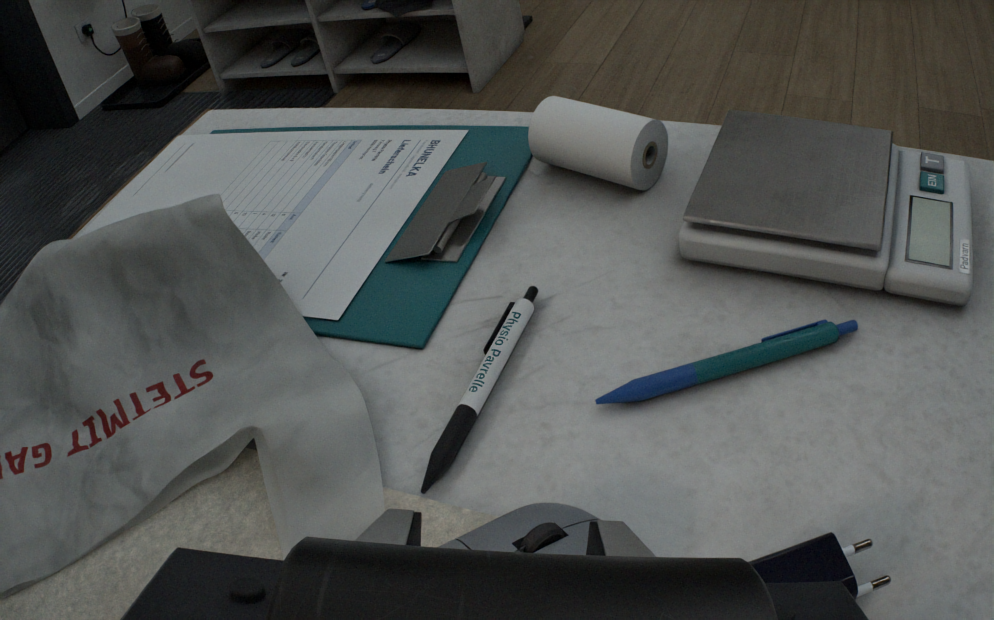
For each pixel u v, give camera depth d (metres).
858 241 0.407
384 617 0.093
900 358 0.387
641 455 0.381
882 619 0.292
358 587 0.096
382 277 0.513
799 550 0.294
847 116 1.896
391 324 0.479
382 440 0.420
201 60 2.968
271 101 2.584
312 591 0.095
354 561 0.101
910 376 0.377
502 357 0.433
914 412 0.361
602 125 0.514
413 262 0.517
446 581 0.098
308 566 0.099
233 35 2.691
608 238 0.502
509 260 0.505
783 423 0.376
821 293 0.432
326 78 2.619
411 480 0.397
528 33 2.566
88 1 2.849
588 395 0.414
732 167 0.475
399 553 0.105
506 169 0.575
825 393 0.382
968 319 0.394
